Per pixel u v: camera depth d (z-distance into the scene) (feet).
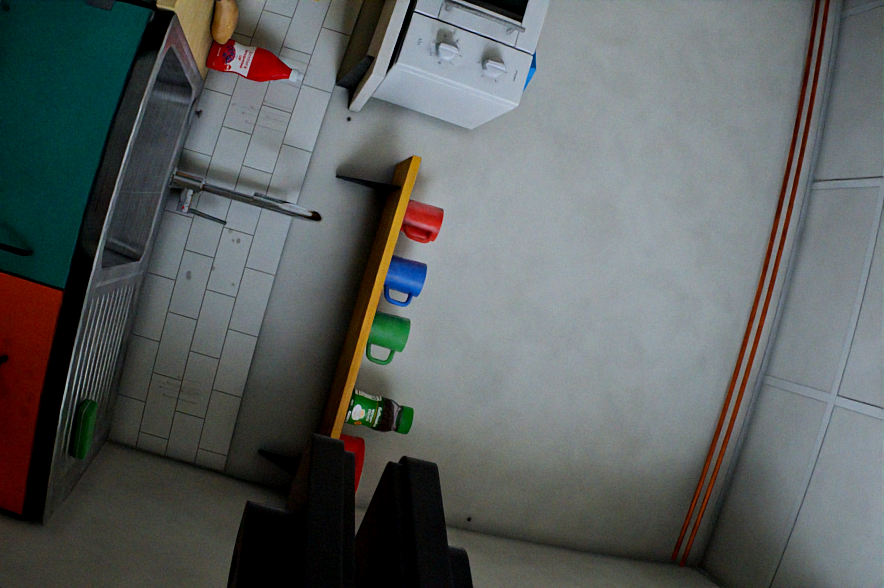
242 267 5.662
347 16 5.647
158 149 5.113
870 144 6.033
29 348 3.591
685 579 6.404
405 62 4.548
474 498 6.292
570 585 5.550
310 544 0.297
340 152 5.771
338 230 5.827
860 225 5.984
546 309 6.273
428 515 0.340
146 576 3.646
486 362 6.199
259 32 5.506
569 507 6.505
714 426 6.775
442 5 4.563
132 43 3.565
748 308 6.740
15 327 3.563
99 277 3.787
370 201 5.861
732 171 6.569
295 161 5.675
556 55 6.086
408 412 5.680
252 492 5.599
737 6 6.444
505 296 6.181
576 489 6.502
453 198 6.007
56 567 3.336
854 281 5.915
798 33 6.631
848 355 5.773
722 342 6.705
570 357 6.363
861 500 5.151
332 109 5.722
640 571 6.351
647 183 6.378
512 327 6.220
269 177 5.643
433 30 4.566
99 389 4.726
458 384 6.163
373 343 5.551
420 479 0.361
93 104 3.552
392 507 0.346
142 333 5.530
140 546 3.976
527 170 6.122
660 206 6.427
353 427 6.001
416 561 0.311
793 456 6.106
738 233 6.640
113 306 4.550
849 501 5.276
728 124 6.519
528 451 6.361
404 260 5.529
